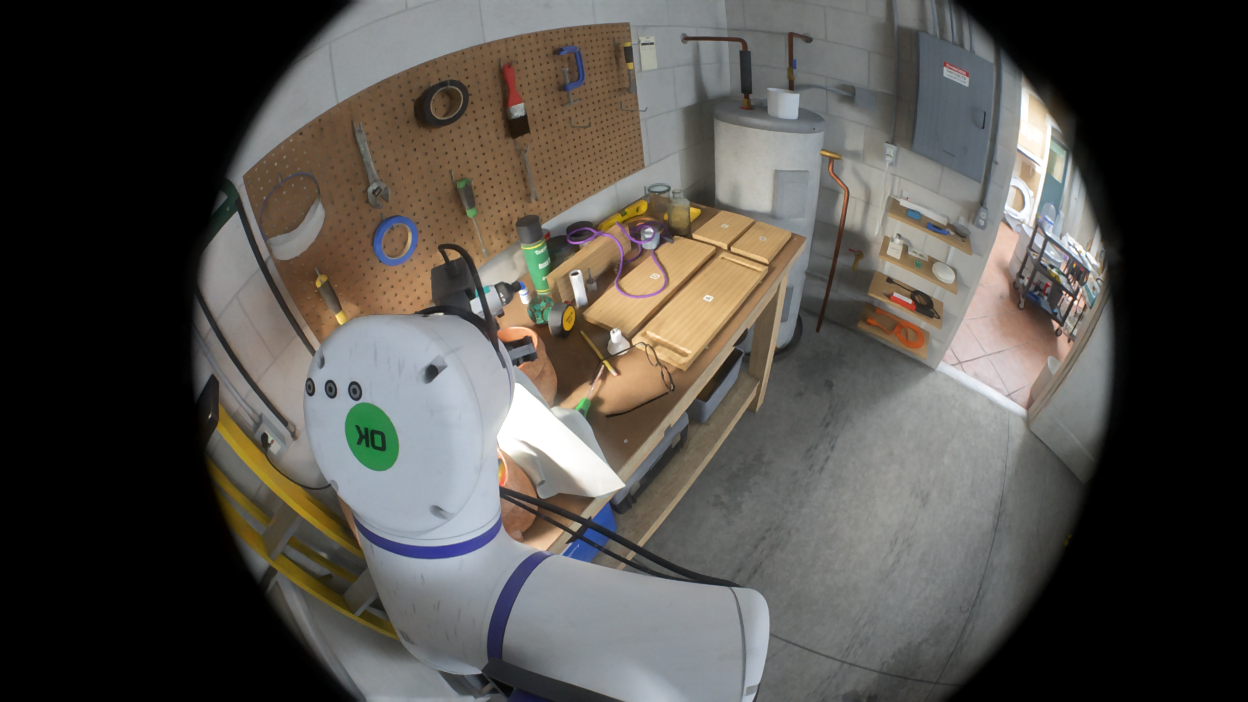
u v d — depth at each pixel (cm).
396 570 13.2
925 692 61.0
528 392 47.9
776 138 117.5
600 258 106.0
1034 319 200.2
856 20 91.4
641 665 11.7
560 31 75.1
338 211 54.7
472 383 15.1
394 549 13.2
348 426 11.8
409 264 77.4
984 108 74.2
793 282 168.3
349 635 51.5
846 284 195.2
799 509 142.9
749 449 165.9
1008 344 186.5
